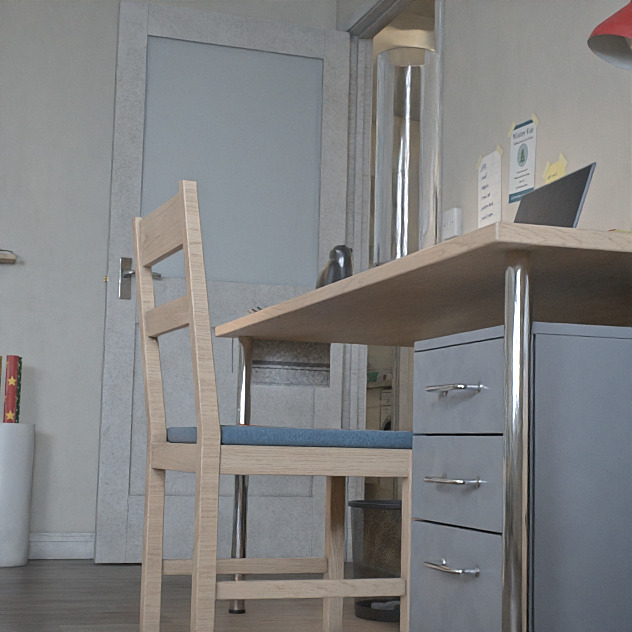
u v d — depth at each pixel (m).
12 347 4.398
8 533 4.076
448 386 1.898
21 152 4.476
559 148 3.061
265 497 4.429
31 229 4.460
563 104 3.054
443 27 3.826
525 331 1.689
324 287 2.350
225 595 2.051
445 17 3.820
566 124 3.034
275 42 4.613
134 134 4.393
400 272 1.969
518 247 1.680
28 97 4.504
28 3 4.538
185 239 2.089
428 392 2.078
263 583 2.076
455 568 1.850
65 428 4.427
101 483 4.234
